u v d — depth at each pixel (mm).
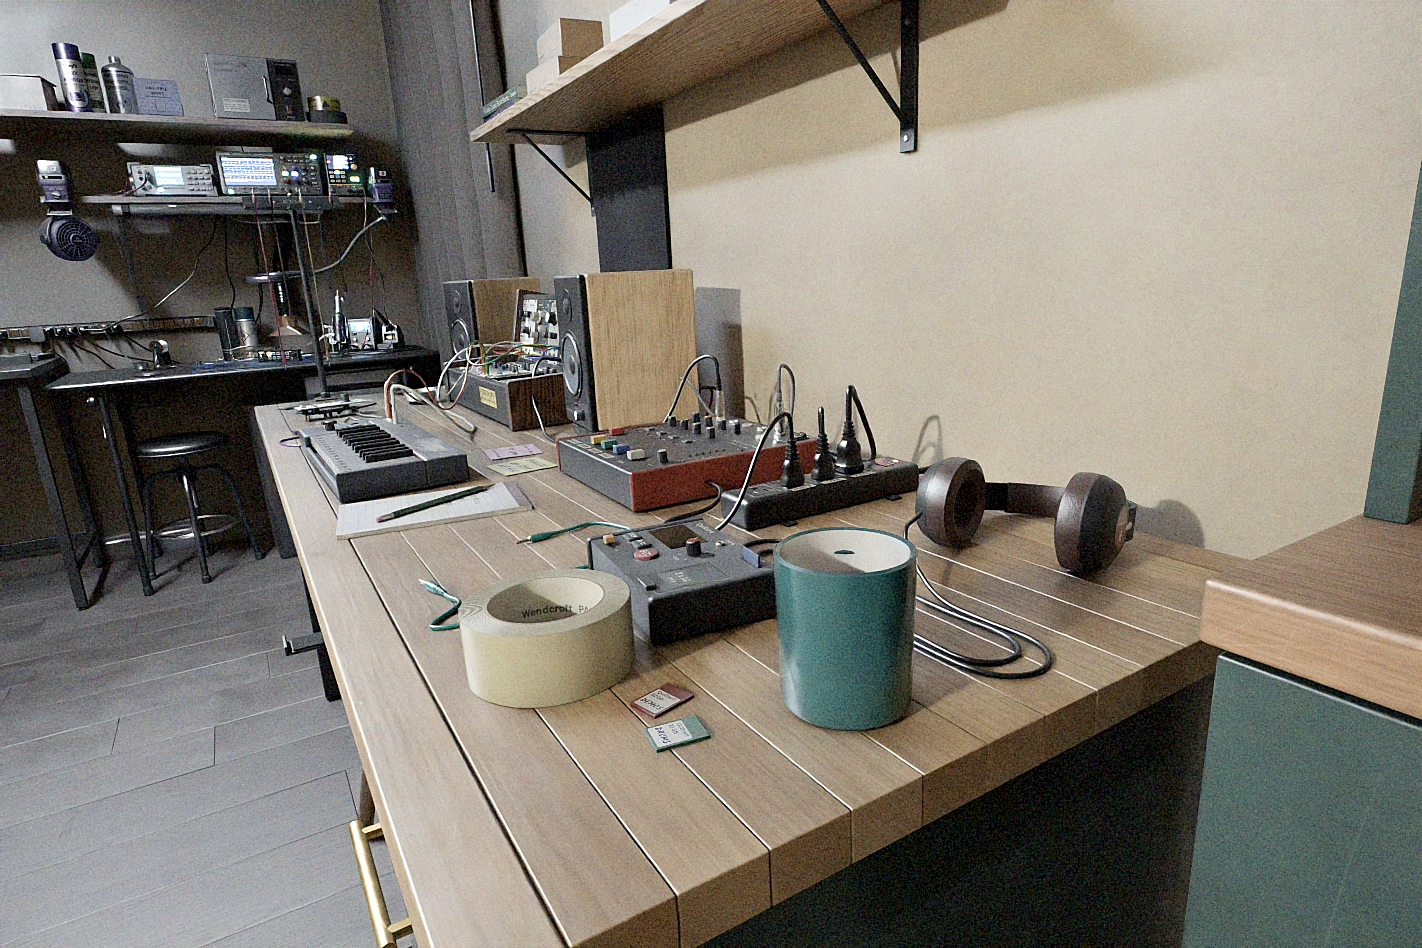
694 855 359
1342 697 303
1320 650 301
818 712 447
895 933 454
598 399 1213
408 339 3548
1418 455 374
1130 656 516
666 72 1226
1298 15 611
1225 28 654
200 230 3081
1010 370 893
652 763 428
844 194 1073
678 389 1155
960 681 496
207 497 3264
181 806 1611
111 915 1334
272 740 1830
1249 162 656
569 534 815
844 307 1113
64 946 1274
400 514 885
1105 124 753
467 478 1042
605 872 352
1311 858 321
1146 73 713
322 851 1461
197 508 3060
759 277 1274
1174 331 731
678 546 655
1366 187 593
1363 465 625
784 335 1243
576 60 1424
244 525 3030
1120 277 766
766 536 780
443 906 337
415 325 3552
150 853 1479
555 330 1613
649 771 421
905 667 448
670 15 978
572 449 1011
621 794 404
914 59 925
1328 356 632
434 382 3327
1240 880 348
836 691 439
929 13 904
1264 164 647
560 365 1583
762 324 1289
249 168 2787
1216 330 700
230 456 3279
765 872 362
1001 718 454
